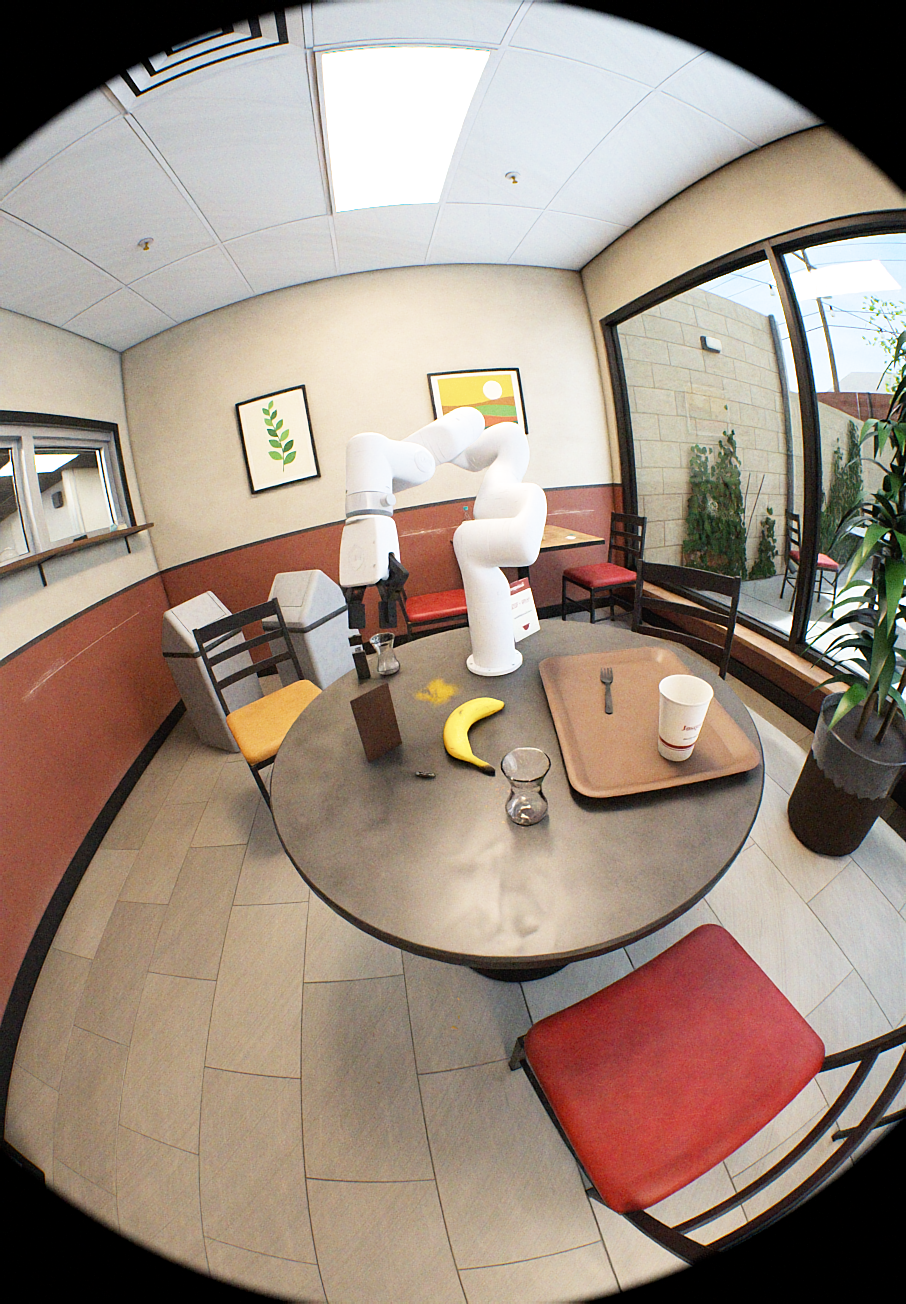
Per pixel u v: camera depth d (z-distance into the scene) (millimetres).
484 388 2323
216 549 2489
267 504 2437
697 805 421
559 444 2552
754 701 1631
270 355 2024
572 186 976
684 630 2279
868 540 522
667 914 307
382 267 1849
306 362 2092
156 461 2150
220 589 2604
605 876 372
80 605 1572
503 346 2217
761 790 404
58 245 449
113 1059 470
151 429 2047
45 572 1297
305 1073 597
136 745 1901
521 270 1963
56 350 1072
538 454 2566
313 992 831
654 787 446
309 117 423
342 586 644
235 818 1535
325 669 1903
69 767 1305
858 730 738
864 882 615
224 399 2088
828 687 1122
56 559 1380
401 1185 308
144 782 1815
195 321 1787
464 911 369
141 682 2082
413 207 1211
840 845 731
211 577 2558
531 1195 252
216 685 1428
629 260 1480
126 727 1842
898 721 685
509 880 396
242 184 720
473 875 411
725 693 615
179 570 2491
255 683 2121
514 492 747
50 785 1146
